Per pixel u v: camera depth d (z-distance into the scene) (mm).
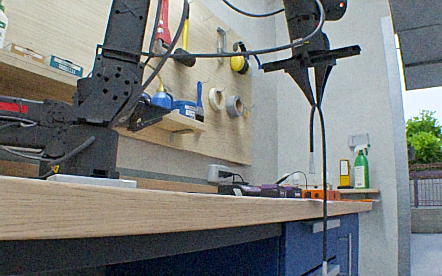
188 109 1277
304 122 2289
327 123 2193
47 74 759
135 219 273
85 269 981
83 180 326
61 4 945
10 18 806
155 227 293
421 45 1960
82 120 356
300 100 2334
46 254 270
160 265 895
